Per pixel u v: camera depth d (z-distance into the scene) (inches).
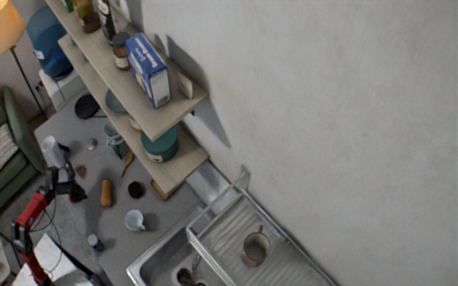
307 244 36.11
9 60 89.45
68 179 51.88
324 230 31.29
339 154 23.54
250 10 22.70
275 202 36.95
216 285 58.16
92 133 67.37
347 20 16.50
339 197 26.35
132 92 35.46
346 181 24.47
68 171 50.87
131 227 55.79
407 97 15.74
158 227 57.02
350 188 24.48
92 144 65.47
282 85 24.76
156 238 55.90
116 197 59.71
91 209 58.05
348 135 21.66
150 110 34.14
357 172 22.82
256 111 29.84
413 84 14.94
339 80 19.66
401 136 17.53
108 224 56.71
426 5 11.73
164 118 33.61
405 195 19.53
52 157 58.52
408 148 17.46
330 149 24.13
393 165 19.29
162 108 34.31
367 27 15.62
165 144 42.78
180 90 35.37
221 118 36.38
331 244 31.58
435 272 19.81
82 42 40.49
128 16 42.02
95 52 39.24
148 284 54.79
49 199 47.35
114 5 44.16
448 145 14.55
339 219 28.04
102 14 35.80
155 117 33.66
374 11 14.63
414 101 15.43
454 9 10.43
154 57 31.45
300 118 25.18
